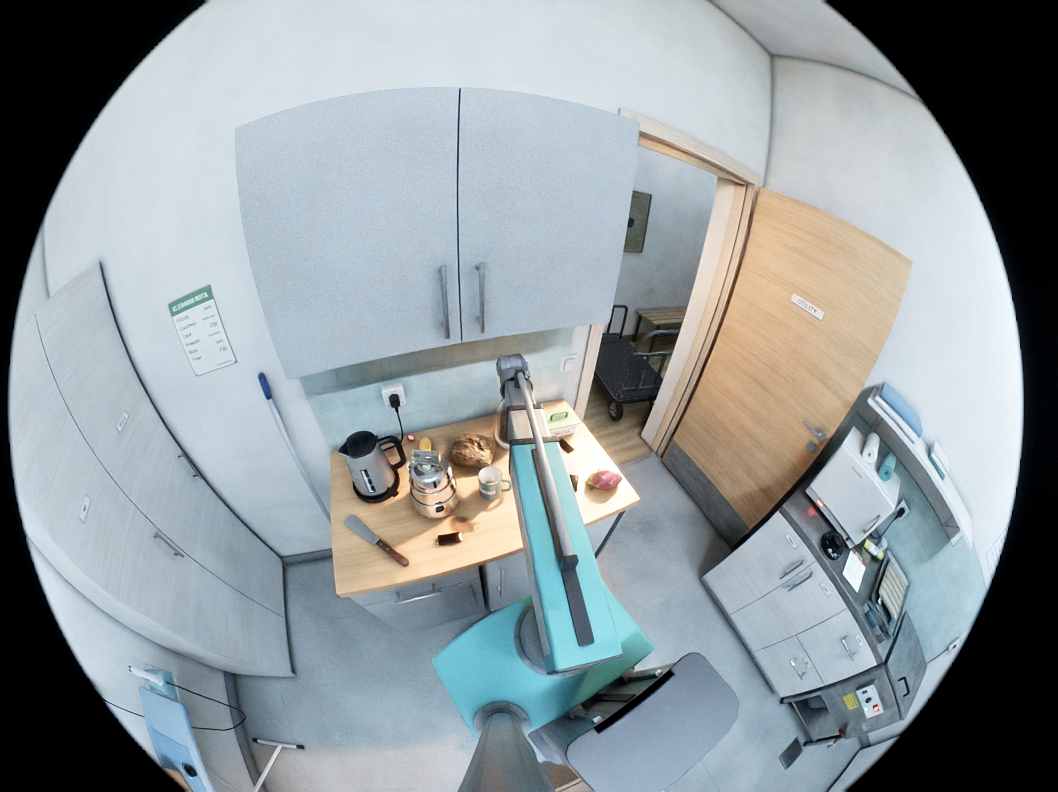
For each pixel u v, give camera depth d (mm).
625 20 449
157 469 622
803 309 1068
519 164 538
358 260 547
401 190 493
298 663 1057
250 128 267
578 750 218
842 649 525
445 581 952
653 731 226
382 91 342
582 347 1371
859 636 463
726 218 1334
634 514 2020
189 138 281
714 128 832
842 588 643
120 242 293
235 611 808
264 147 311
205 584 694
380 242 544
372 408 1142
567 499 499
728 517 1767
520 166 541
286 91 373
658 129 798
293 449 1031
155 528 521
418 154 458
